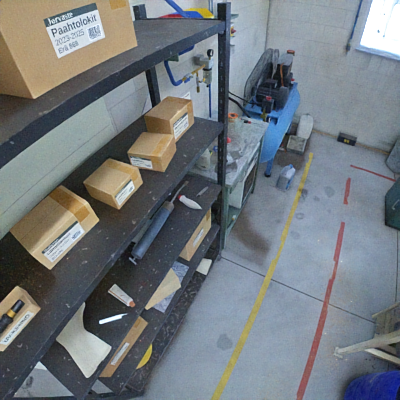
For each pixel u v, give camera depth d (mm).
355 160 2777
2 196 688
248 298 1809
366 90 2483
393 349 1333
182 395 1402
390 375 1000
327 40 2328
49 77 369
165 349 1503
